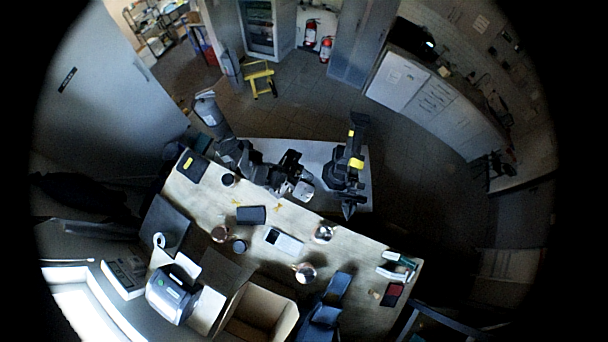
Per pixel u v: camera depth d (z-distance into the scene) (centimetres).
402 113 209.1
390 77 163.3
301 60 234.1
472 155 172.8
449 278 141.1
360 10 113.9
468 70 119.6
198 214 79.9
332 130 196.2
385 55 146.4
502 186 142.3
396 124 203.7
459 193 176.8
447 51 121.6
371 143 193.0
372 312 66.0
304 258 75.5
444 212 168.9
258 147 110.1
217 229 68.9
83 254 30.6
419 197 174.5
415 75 141.1
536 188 72.0
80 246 31.8
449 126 167.2
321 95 212.0
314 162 108.0
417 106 177.1
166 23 221.2
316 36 207.9
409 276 71.6
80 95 49.5
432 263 149.7
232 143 62.4
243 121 197.1
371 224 165.2
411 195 175.1
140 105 112.6
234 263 73.5
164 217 73.7
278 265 74.2
